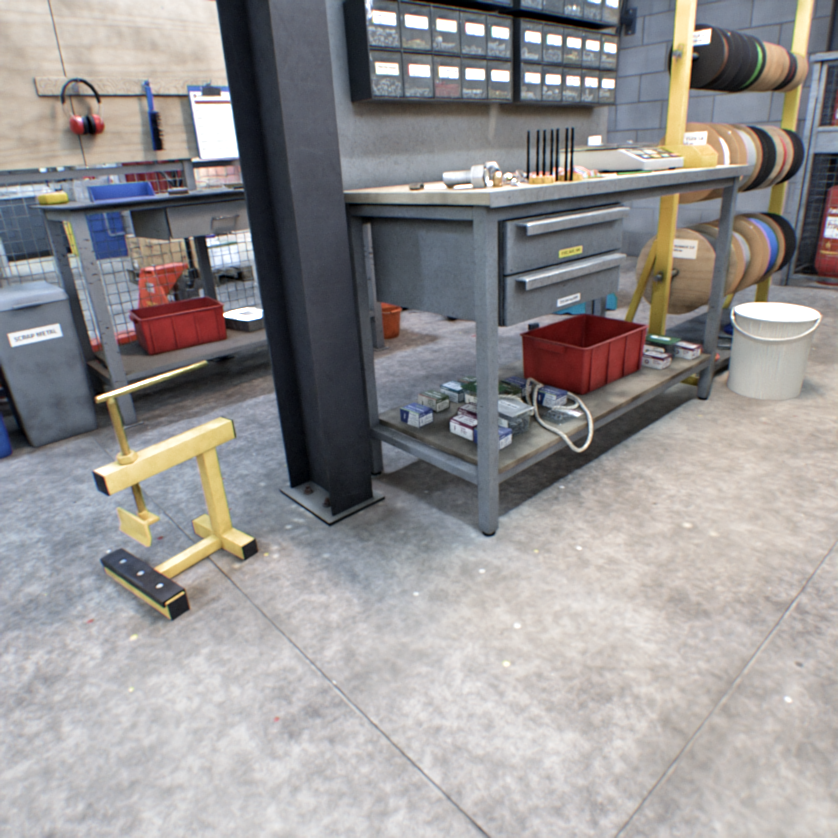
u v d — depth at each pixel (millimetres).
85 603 1483
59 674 1268
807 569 1444
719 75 2325
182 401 2774
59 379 2361
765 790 950
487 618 1363
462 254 1479
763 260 2876
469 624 1348
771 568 1457
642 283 2632
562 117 2244
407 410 1884
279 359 1784
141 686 1229
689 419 2279
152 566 1613
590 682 1179
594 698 1143
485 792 983
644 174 1693
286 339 1782
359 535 1697
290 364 1814
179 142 2873
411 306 1686
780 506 1702
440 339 3468
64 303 2293
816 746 1013
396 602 1430
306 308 1526
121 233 8017
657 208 5397
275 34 1286
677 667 1198
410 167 1837
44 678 1259
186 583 1538
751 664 1198
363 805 974
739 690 1135
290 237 1614
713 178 1907
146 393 2905
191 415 2607
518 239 1386
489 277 1369
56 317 2288
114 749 1092
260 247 1650
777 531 1594
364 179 1739
